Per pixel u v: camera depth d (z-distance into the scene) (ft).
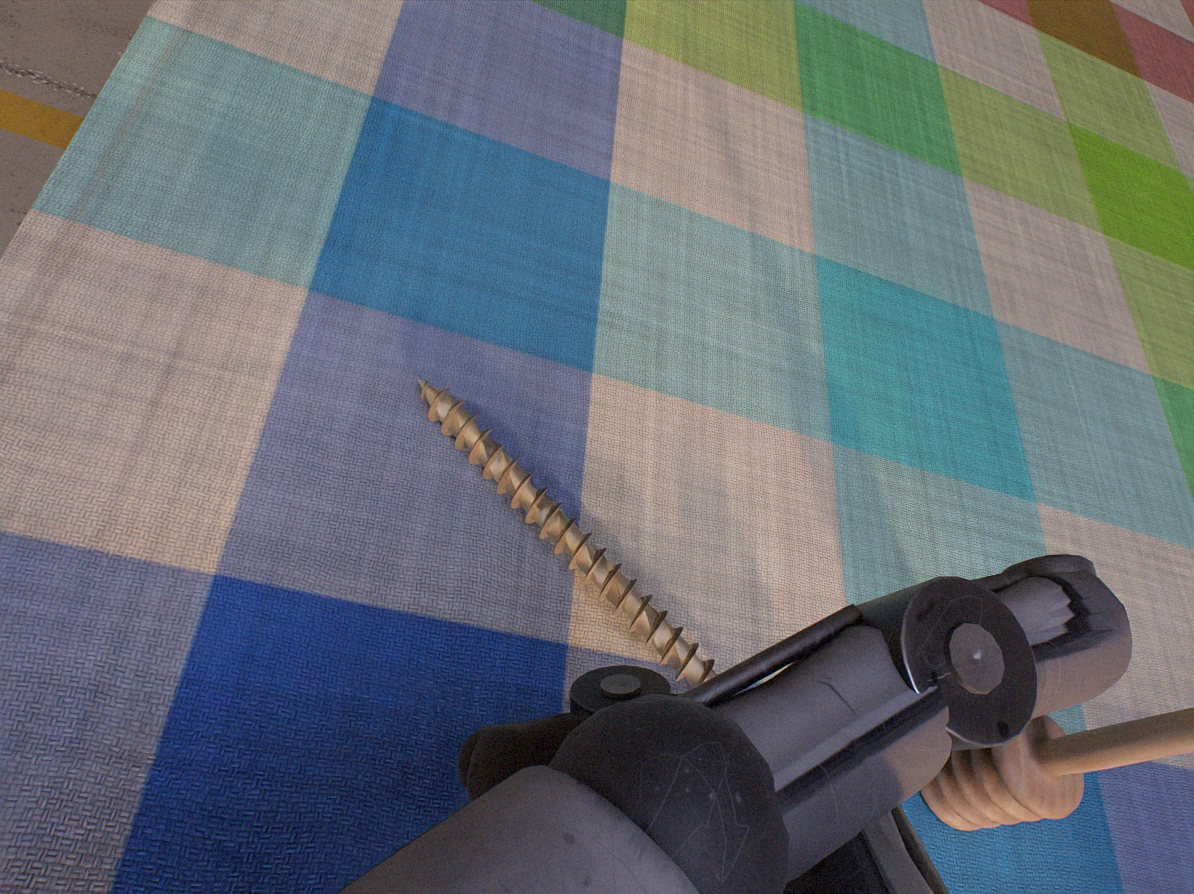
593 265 0.722
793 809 0.199
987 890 0.576
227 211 0.616
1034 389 0.863
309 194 0.650
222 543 0.504
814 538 0.668
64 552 0.471
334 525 0.534
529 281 0.688
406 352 0.614
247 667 0.477
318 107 0.696
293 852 0.443
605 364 0.675
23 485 0.480
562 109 0.805
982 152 1.056
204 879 0.424
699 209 0.808
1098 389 0.903
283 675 0.482
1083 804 0.639
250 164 0.643
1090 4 1.428
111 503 0.492
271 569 0.507
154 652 0.464
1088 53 1.326
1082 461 0.835
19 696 0.432
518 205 0.724
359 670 0.498
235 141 0.649
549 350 0.662
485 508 0.577
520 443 0.612
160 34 0.672
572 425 0.636
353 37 0.750
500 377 0.633
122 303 0.553
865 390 0.771
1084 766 0.506
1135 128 1.255
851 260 0.855
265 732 0.465
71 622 0.456
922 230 0.926
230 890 0.425
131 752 0.438
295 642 0.492
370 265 0.639
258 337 0.577
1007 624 0.245
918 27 1.157
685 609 0.596
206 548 0.499
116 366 0.532
